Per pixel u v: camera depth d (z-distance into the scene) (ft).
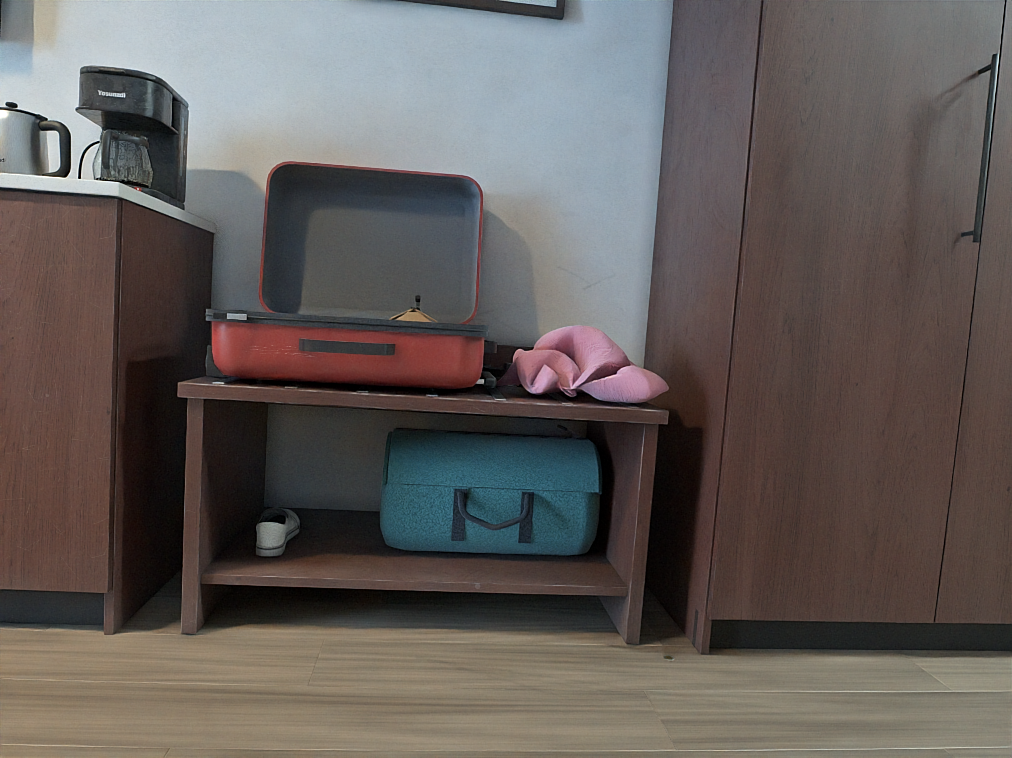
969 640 4.956
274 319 4.233
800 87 4.319
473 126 6.000
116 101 4.647
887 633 4.881
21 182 3.941
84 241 4.045
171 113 5.016
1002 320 4.594
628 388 4.516
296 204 5.824
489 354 6.091
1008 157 4.502
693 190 5.315
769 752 3.571
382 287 5.865
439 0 5.808
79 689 3.691
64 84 5.630
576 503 5.123
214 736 3.381
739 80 4.573
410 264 5.902
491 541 5.096
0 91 5.583
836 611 4.644
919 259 4.496
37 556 4.165
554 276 6.182
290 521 5.219
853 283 4.462
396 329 4.317
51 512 4.153
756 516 4.526
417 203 5.938
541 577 4.792
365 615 4.894
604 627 4.973
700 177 5.183
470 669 4.234
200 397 4.213
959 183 4.482
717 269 4.762
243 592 5.132
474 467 5.063
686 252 5.389
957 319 4.559
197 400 4.275
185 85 5.729
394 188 5.906
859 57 4.342
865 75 4.356
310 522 5.667
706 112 5.136
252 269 5.909
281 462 6.069
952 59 4.407
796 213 4.384
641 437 4.631
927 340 4.549
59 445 4.126
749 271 4.383
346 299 5.825
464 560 5.026
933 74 4.402
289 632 4.548
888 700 4.181
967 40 4.407
